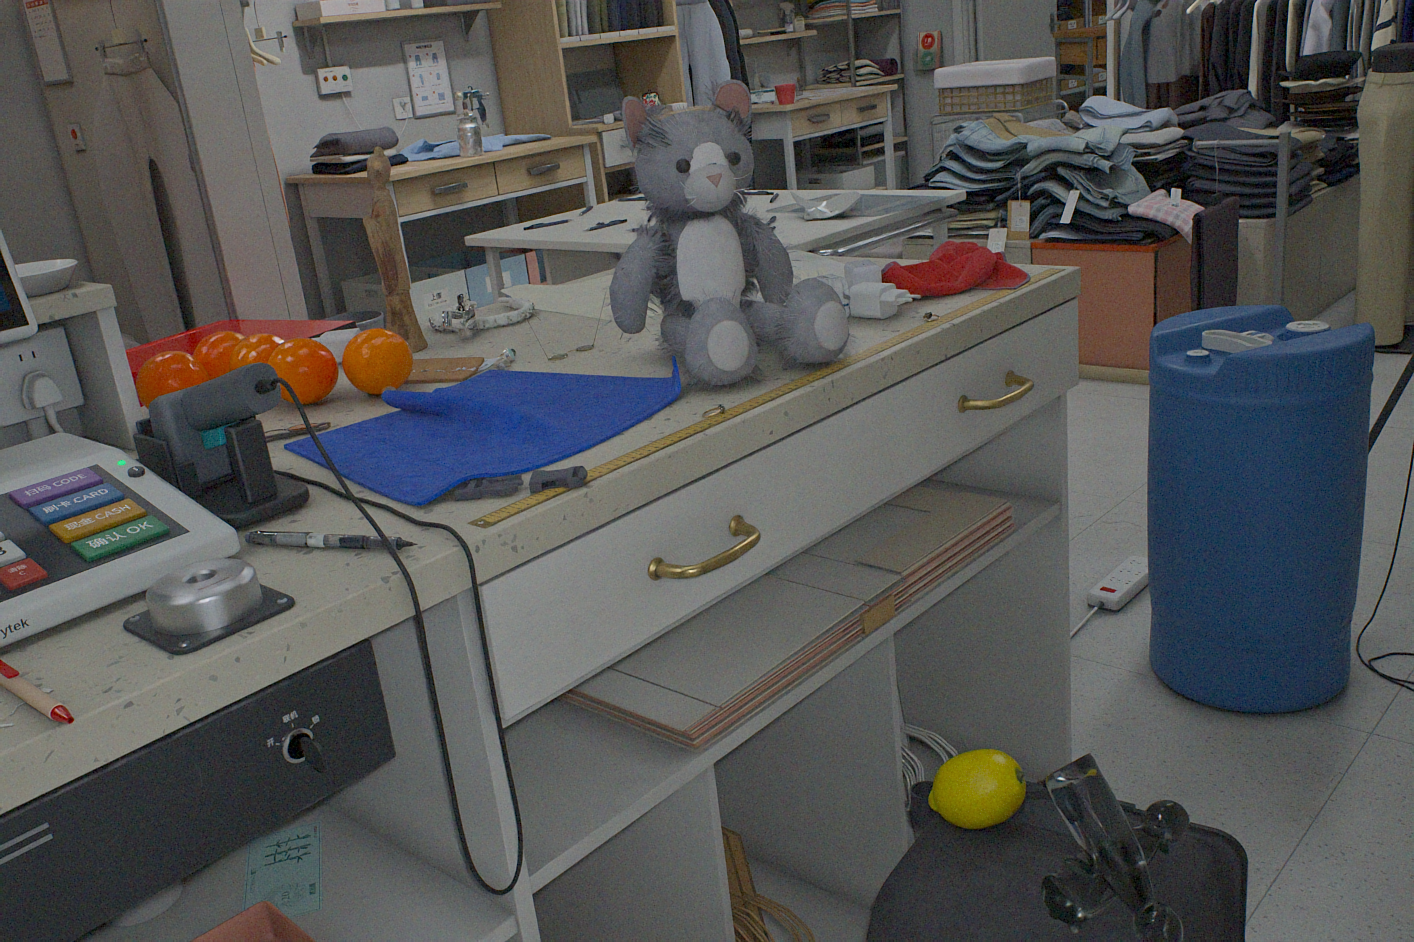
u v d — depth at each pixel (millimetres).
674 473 1106
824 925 1671
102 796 769
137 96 3858
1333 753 2088
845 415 1291
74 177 4466
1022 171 4190
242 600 848
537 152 5218
